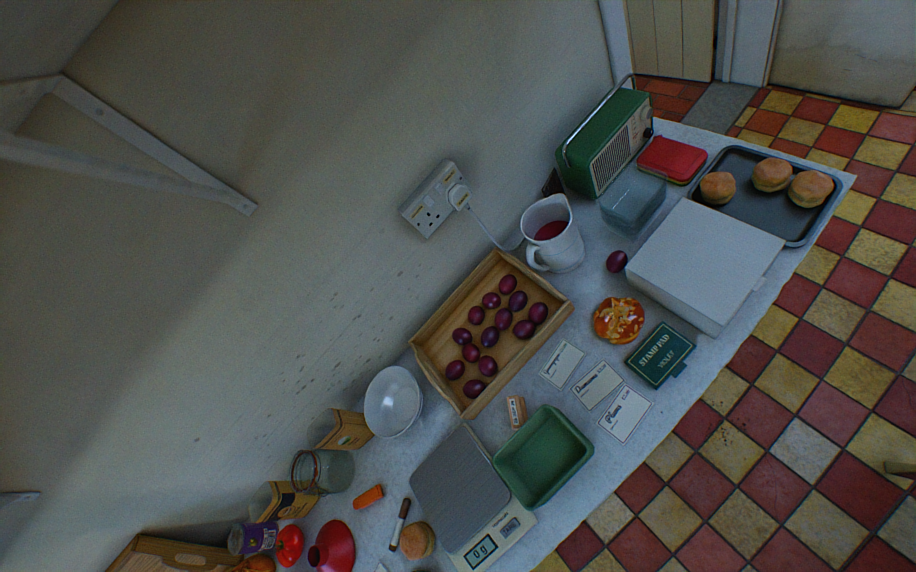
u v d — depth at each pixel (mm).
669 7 1446
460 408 681
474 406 661
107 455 543
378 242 660
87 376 461
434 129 600
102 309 433
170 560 684
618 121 687
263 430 745
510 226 869
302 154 494
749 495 874
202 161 423
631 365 574
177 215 437
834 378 883
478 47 561
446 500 617
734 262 503
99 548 635
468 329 808
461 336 767
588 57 716
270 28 389
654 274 566
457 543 568
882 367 824
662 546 929
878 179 1027
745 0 1211
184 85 369
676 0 1394
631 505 1030
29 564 553
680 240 568
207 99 391
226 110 409
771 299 515
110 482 573
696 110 1602
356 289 689
